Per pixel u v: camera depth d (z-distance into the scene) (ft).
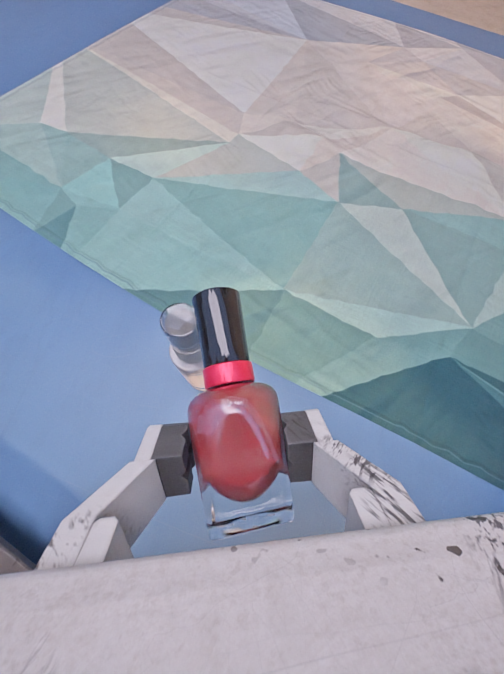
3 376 0.717
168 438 0.282
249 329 0.808
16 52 1.308
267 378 0.756
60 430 0.675
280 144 1.150
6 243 0.880
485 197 1.091
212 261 0.896
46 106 1.158
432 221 1.026
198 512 0.625
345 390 0.753
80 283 0.839
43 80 1.229
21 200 0.950
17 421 0.677
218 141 1.134
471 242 0.994
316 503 0.645
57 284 0.833
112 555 0.188
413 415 0.737
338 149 1.134
